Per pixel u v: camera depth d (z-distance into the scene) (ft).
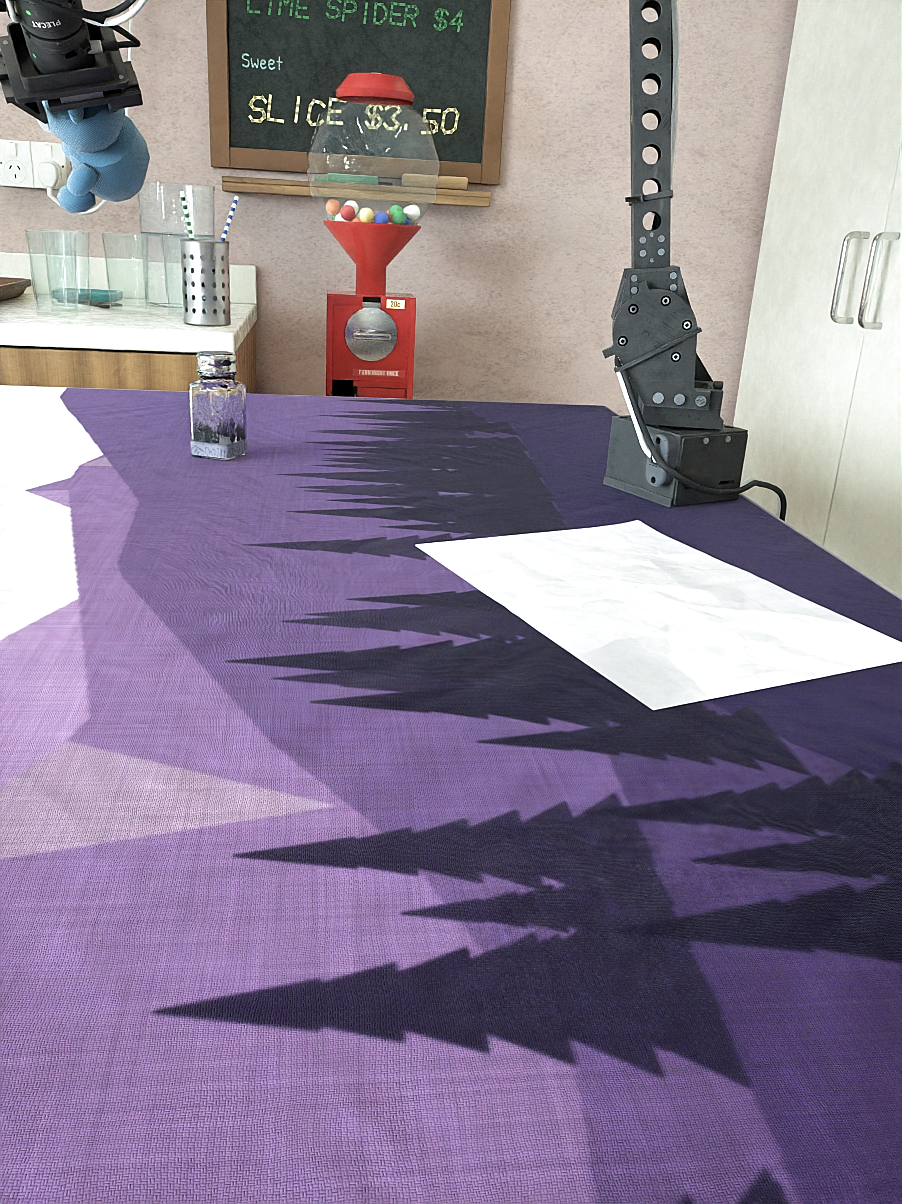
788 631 2.091
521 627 2.037
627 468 3.148
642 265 2.937
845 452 5.400
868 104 5.199
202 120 5.910
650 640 2.004
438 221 6.262
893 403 4.949
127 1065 0.944
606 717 1.678
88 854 1.247
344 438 3.705
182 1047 0.967
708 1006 1.057
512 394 6.706
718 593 2.286
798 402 5.937
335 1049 0.975
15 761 1.445
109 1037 0.974
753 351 6.563
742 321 6.711
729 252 6.538
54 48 2.972
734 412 6.931
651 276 2.898
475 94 6.004
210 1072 0.941
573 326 6.592
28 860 1.229
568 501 3.013
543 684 1.786
